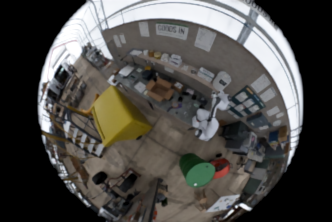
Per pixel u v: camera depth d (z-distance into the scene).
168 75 1.650
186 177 0.919
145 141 1.931
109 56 3.102
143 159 1.723
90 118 1.864
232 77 0.831
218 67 0.864
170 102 1.423
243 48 0.422
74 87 1.717
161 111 2.130
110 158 1.581
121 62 2.138
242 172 1.344
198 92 1.533
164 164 1.705
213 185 1.327
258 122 0.864
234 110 1.286
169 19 0.564
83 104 2.190
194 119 1.274
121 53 1.714
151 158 1.754
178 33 0.726
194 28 0.576
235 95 1.014
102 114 0.869
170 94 1.298
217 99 0.652
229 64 0.718
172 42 0.900
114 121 0.847
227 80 0.761
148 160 1.723
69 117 0.787
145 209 0.357
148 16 0.797
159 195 0.888
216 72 0.950
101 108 0.902
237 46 0.463
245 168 1.104
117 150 1.733
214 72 0.972
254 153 1.054
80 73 3.158
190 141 1.981
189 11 0.537
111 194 0.613
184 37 0.747
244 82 0.738
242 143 1.275
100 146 1.486
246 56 0.469
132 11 0.664
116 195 0.687
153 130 2.064
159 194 0.917
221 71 0.814
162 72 1.664
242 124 1.327
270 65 0.356
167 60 1.078
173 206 0.960
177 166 1.691
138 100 2.387
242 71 0.651
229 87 0.996
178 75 1.484
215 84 0.924
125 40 1.180
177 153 1.844
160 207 0.911
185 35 0.714
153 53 1.114
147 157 1.757
